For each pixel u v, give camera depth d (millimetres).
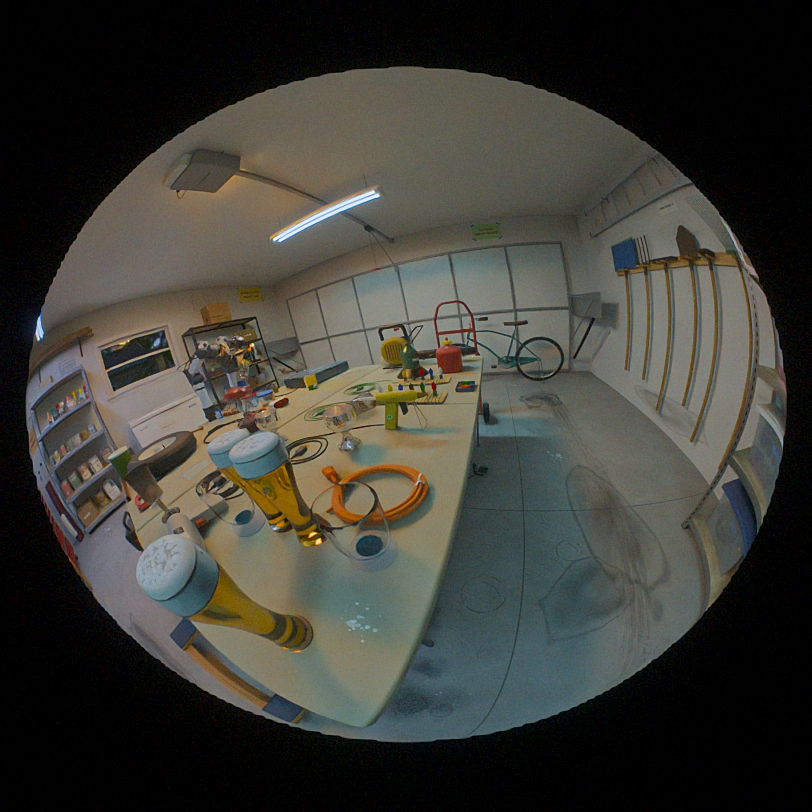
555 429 1685
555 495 1071
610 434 1423
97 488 1046
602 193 1017
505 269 2616
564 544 775
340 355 4131
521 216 2163
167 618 343
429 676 347
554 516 944
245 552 302
